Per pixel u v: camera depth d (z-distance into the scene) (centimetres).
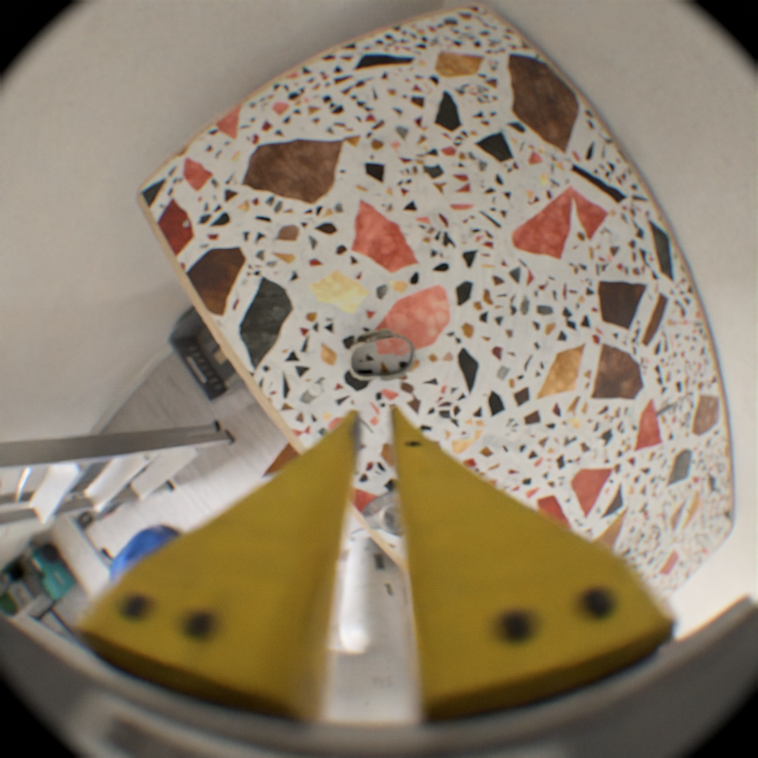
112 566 90.0
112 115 22.3
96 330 60.4
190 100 29.5
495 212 30.9
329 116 28.7
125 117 24.2
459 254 31.6
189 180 29.3
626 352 33.5
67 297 43.0
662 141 23.8
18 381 44.0
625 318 32.8
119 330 69.9
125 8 10.4
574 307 32.6
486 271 31.9
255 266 31.2
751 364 28.0
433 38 26.8
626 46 17.2
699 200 24.5
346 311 32.2
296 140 29.1
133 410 113.9
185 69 23.9
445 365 33.2
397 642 27.5
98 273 46.3
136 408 113.8
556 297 32.4
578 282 32.1
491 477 35.2
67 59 10.8
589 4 15.5
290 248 31.1
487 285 32.1
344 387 33.3
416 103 28.7
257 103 28.0
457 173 30.2
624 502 36.7
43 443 43.4
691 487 37.2
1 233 20.2
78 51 11.0
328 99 28.3
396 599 35.0
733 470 38.8
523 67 27.5
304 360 32.8
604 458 35.5
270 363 32.8
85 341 59.5
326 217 30.7
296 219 30.6
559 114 28.7
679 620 85.4
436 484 5.8
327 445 8.3
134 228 45.1
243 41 25.0
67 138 19.5
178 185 29.3
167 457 92.1
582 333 33.0
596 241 31.4
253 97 27.8
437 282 32.0
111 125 23.5
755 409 29.6
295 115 28.6
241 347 32.5
